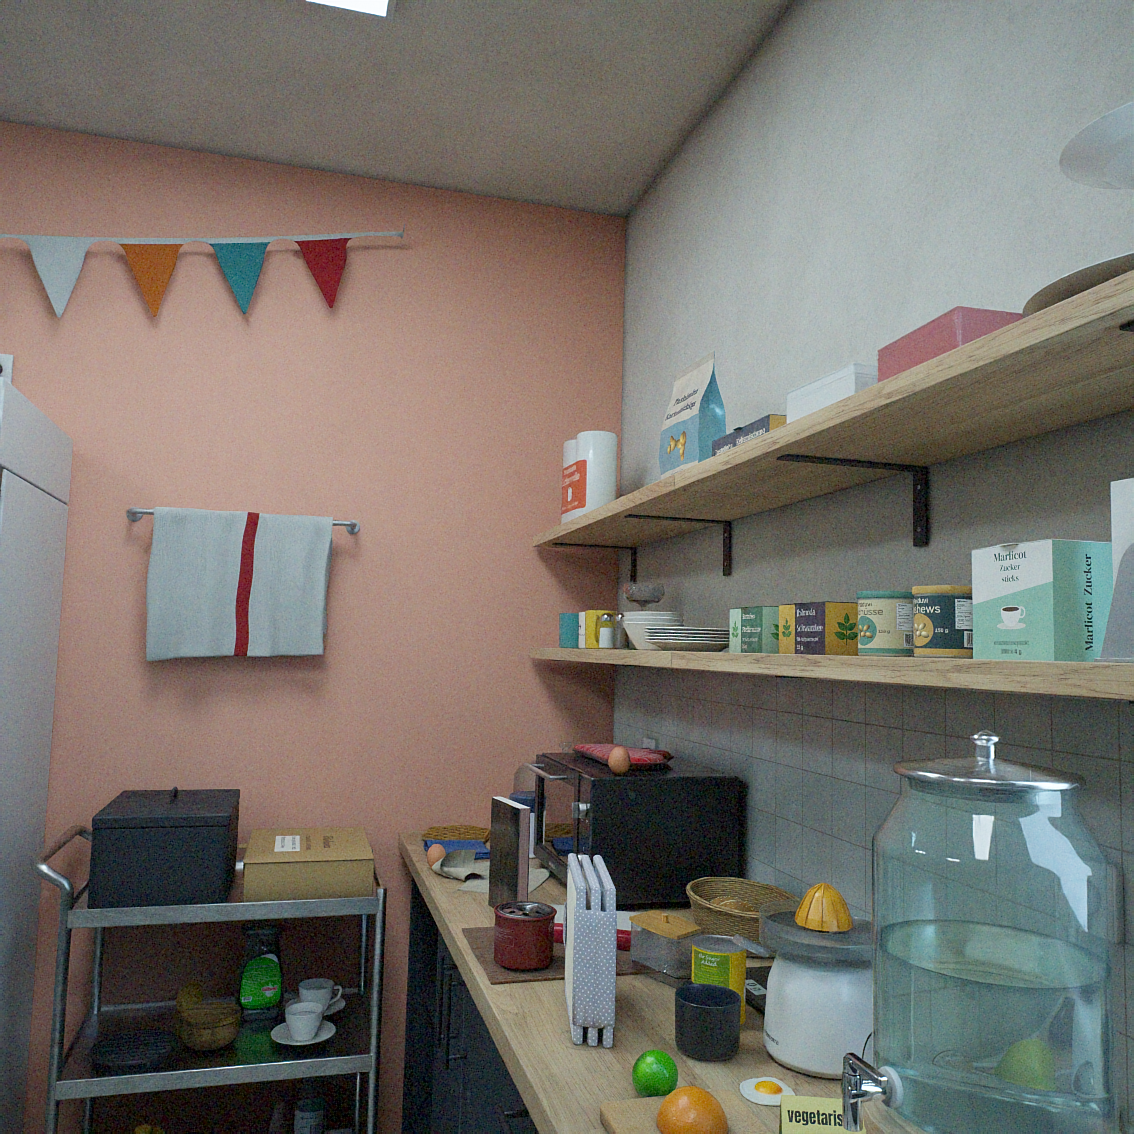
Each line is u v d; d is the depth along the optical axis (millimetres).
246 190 2621
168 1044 2118
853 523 1631
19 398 1955
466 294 2769
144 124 2464
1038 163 1251
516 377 2791
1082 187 1177
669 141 2479
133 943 2402
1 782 1965
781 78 1969
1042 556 942
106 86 2299
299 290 2639
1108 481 1117
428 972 2537
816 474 1527
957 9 1428
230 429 2561
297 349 2626
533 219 2843
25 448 2014
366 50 2132
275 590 2479
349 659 2599
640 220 2788
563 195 2790
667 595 2439
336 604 2601
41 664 2227
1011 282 1289
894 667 1052
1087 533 1143
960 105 1411
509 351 2791
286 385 2610
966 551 1350
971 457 1349
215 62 2191
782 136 1952
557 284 2848
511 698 2713
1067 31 1214
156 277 2482
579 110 2347
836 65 1759
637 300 2779
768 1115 1049
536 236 2841
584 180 2697
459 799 2651
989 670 908
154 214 2551
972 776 710
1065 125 1209
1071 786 705
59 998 1939
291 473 2596
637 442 2718
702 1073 1149
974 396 1049
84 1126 2289
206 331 2564
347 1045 2169
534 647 2743
